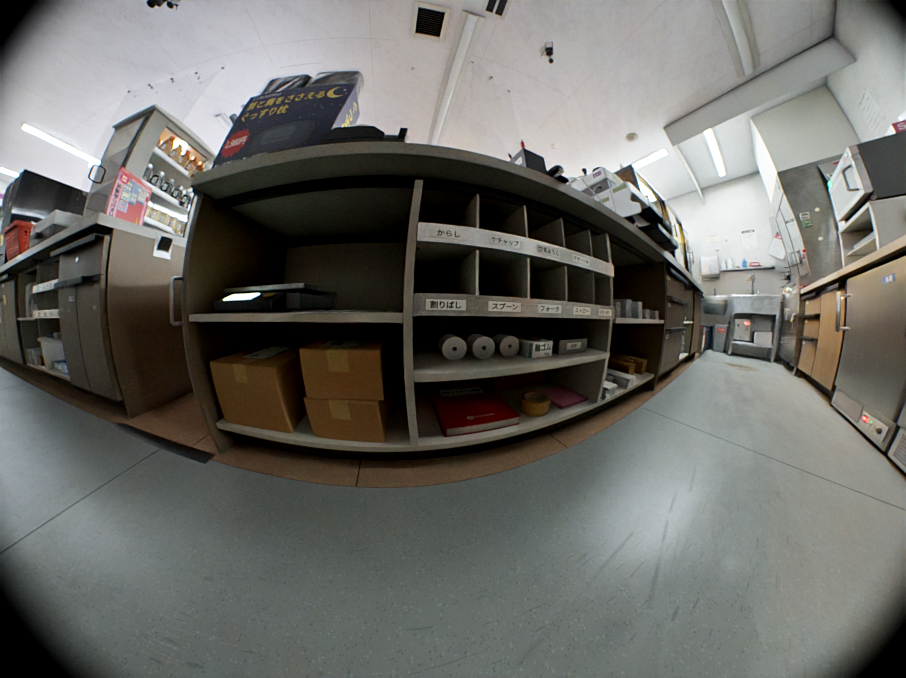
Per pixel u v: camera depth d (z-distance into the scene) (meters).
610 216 0.456
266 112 0.168
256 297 0.299
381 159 0.291
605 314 0.509
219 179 0.155
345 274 0.750
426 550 0.176
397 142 0.275
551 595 0.081
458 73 0.750
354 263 0.757
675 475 0.216
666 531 0.107
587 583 0.083
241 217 0.315
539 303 0.431
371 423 0.378
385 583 0.103
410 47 0.480
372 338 0.528
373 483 0.330
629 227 0.494
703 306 1.442
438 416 0.509
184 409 0.249
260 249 0.454
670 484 0.201
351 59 0.474
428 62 0.636
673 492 0.177
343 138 0.244
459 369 0.413
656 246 0.579
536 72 0.671
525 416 0.544
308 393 0.335
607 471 0.328
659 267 0.708
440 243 0.367
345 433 0.363
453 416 0.504
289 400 0.353
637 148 1.155
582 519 0.211
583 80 0.624
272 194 0.267
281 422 0.313
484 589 0.106
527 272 0.422
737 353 1.010
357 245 0.753
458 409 0.546
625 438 0.441
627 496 0.227
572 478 0.340
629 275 0.919
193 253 0.180
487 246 0.387
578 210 0.470
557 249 0.439
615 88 0.581
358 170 0.313
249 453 0.263
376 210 0.533
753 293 0.786
